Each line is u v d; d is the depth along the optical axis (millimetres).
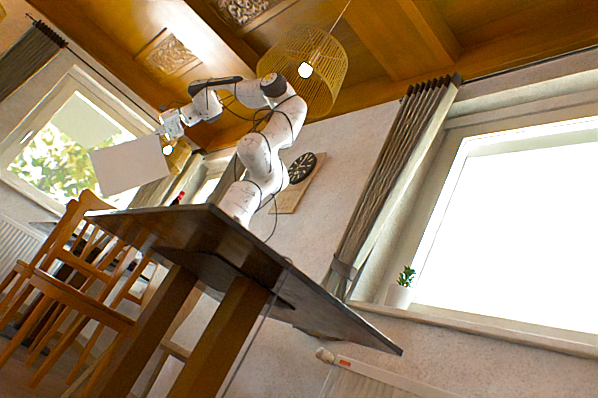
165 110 1961
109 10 4150
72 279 3165
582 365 1300
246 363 2340
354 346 1919
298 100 1607
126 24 4218
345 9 2709
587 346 1284
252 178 1532
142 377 2985
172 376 2744
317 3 2960
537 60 2247
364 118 3102
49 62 4231
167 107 1966
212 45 3626
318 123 3566
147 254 2052
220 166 4864
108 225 1859
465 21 2576
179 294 1808
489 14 2473
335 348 1985
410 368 1672
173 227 1327
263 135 1461
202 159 5102
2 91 3900
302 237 2712
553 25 2285
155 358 3023
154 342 1740
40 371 2058
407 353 1720
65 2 4307
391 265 2264
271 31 3389
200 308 3026
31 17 4081
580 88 2071
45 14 4190
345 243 2246
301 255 2603
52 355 2090
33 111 4256
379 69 3208
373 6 2598
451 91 2379
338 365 1773
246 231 1070
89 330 3890
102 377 1683
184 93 4834
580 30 2126
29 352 2784
